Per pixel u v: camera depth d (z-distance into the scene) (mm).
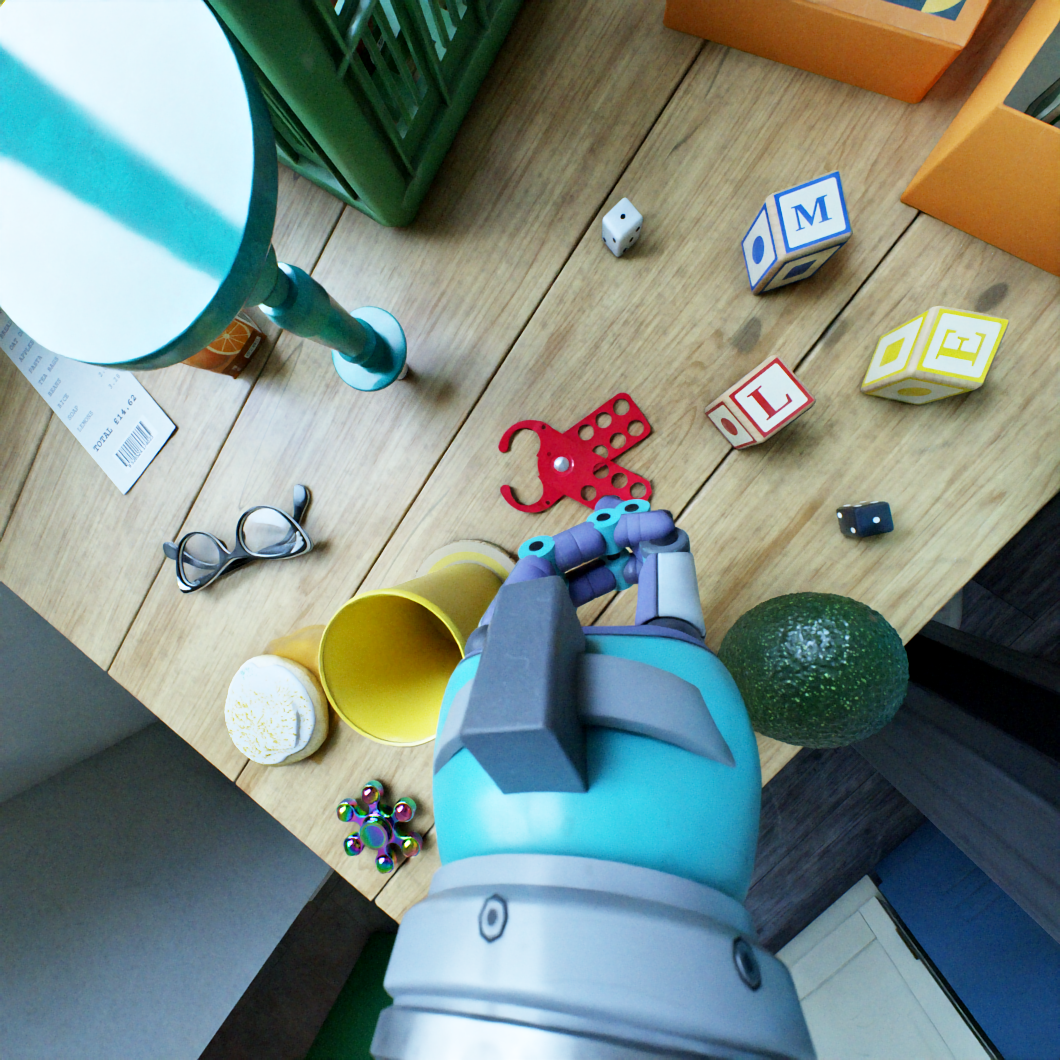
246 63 89
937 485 203
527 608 65
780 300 207
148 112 90
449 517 251
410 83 186
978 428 197
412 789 276
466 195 230
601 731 60
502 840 53
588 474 229
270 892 833
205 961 703
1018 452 195
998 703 377
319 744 273
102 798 801
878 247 197
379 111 175
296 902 844
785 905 977
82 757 825
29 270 100
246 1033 1345
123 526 298
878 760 419
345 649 168
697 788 56
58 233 98
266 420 268
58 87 93
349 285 248
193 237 91
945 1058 647
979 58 183
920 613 210
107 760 855
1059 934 258
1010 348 192
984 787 303
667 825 52
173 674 303
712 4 187
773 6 179
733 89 201
